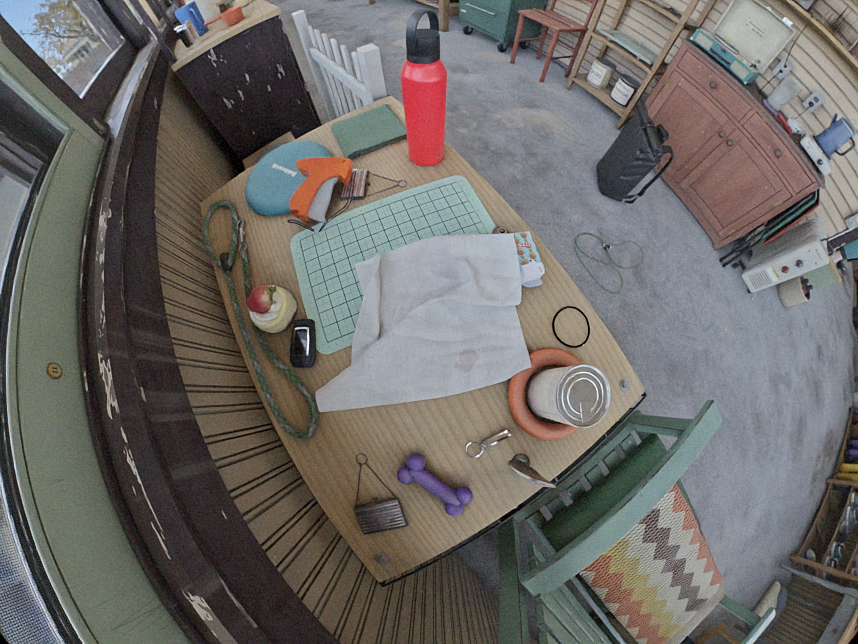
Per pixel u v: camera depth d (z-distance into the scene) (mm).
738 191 866
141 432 153
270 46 684
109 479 111
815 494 661
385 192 478
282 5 2455
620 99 1297
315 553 314
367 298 406
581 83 1399
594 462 567
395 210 464
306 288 430
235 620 110
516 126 1390
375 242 448
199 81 626
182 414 248
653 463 498
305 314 421
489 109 1434
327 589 272
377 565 318
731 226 1001
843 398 822
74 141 163
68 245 152
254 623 122
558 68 1628
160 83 498
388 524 330
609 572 429
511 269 424
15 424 57
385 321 412
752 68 484
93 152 204
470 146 1339
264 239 460
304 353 389
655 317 1081
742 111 615
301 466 359
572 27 1124
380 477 357
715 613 578
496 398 384
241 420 377
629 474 504
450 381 391
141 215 312
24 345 82
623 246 1177
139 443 145
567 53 1517
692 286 1120
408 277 430
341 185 486
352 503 346
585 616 364
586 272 1141
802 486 715
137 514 112
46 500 56
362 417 380
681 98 863
